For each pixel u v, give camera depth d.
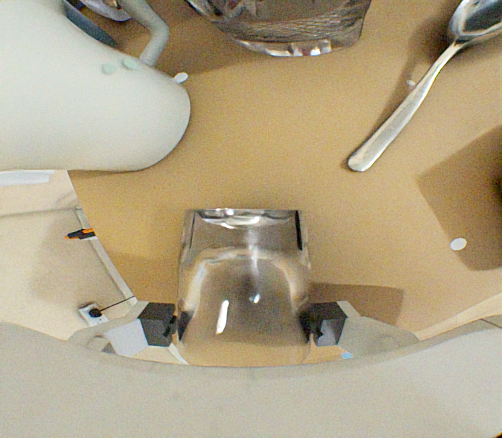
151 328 0.077
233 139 0.112
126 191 0.138
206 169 0.119
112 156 0.094
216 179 0.118
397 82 0.083
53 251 0.885
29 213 0.860
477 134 0.073
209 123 0.115
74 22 0.089
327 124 0.097
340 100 0.094
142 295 0.147
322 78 0.094
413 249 0.093
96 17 0.139
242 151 0.112
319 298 0.109
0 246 0.643
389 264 0.097
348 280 0.104
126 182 0.137
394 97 0.085
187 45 0.113
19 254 0.722
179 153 0.123
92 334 0.059
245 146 0.111
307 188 0.104
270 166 0.108
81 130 0.068
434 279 0.090
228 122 0.112
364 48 0.083
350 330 0.075
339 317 0.078
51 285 0.784
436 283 0.090
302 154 0.103
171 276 0.136
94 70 0.055
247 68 0.104
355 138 0.095
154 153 0.112
